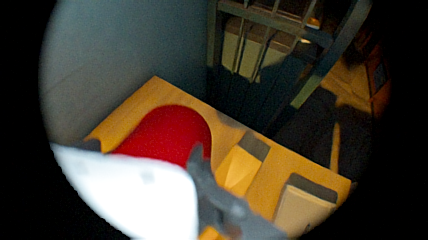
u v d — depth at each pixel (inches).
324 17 115.60
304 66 24.59
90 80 11.88
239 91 37.66
